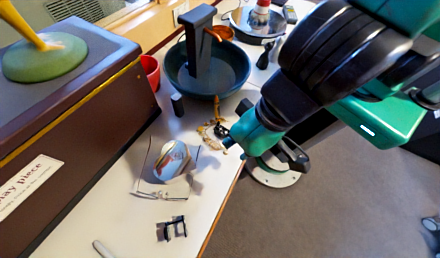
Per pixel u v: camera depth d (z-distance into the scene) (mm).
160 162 376
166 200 380
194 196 388
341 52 116
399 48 103
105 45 299
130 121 398
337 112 510
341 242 1007
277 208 1093
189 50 479
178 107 456
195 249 334
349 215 1092
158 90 559
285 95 176
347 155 1329
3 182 219
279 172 1125
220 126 492
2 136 196
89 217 353
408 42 105
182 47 591
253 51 707
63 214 342
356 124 482
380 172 1266
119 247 329
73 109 257
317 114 796
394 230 1056
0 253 260
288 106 175
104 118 323
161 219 359
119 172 408
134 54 306
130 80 337
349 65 114
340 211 1102
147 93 406
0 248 256
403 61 371
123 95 339
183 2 682
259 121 217
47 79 243
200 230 352
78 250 323
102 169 386
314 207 1107
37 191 268
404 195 1180
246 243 981
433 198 1179
